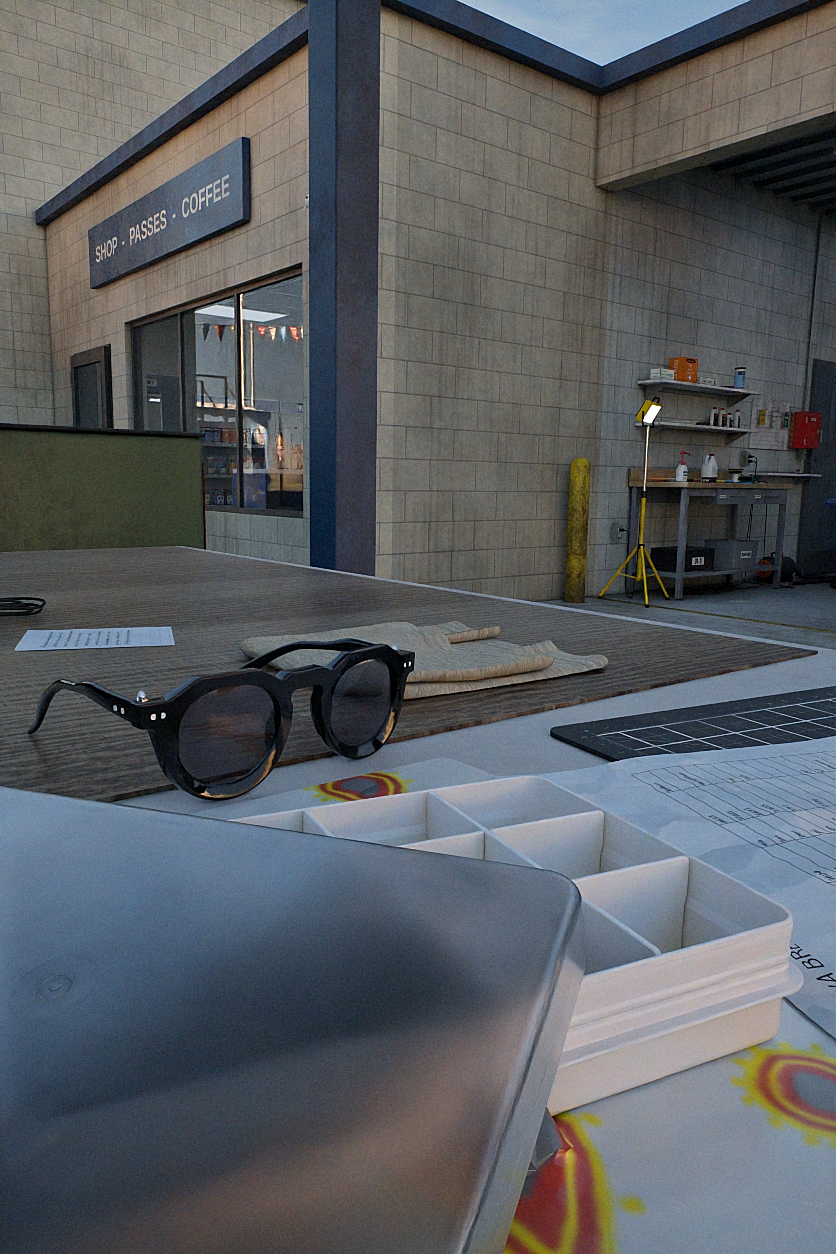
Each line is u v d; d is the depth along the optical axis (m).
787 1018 0.203
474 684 0.507
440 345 5.799
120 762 0.371
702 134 5.768
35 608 0.727
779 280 8.081
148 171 7.700
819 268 8.464
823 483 8.944
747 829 0.311
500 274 6.032
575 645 0.656
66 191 9.031
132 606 0.815
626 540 7.243
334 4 1.932
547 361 6.416
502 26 5.632
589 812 0.247
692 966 0.177
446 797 0.267
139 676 0.531
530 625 0.744
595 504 6.949
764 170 7.276
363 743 0.392
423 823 0.264
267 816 0.242
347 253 2.026
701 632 0.723
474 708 0.469
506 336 6.141
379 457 5.622
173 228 7.269
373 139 2.028
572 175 6.318
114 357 8.681
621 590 7.291
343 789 0.348
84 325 9.248
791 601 6.947
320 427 2.121
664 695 0.515
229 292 6.886
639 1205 0.150
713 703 0.498
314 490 2.166
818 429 8.547
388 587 0.991
